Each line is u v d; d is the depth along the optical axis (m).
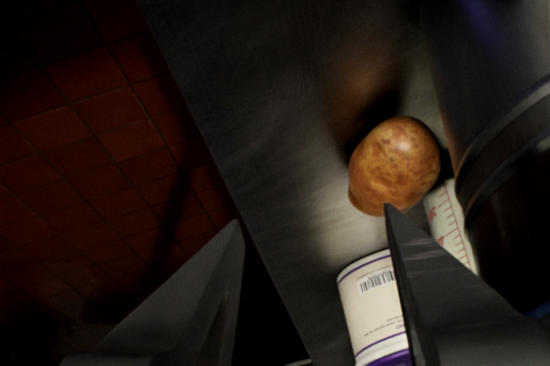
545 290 0.272
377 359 0.714
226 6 0.353
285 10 0.366
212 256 0.178
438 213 0.583
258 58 0.397
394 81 0.451
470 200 0.337
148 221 2.433
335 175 0.553
